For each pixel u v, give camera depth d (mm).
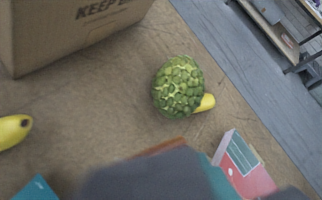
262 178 340
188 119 358
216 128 383
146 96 336
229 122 412
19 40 193
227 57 1882
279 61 2525
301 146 1750
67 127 247
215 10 2305
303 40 2762
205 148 344
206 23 2018
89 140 253
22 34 190
